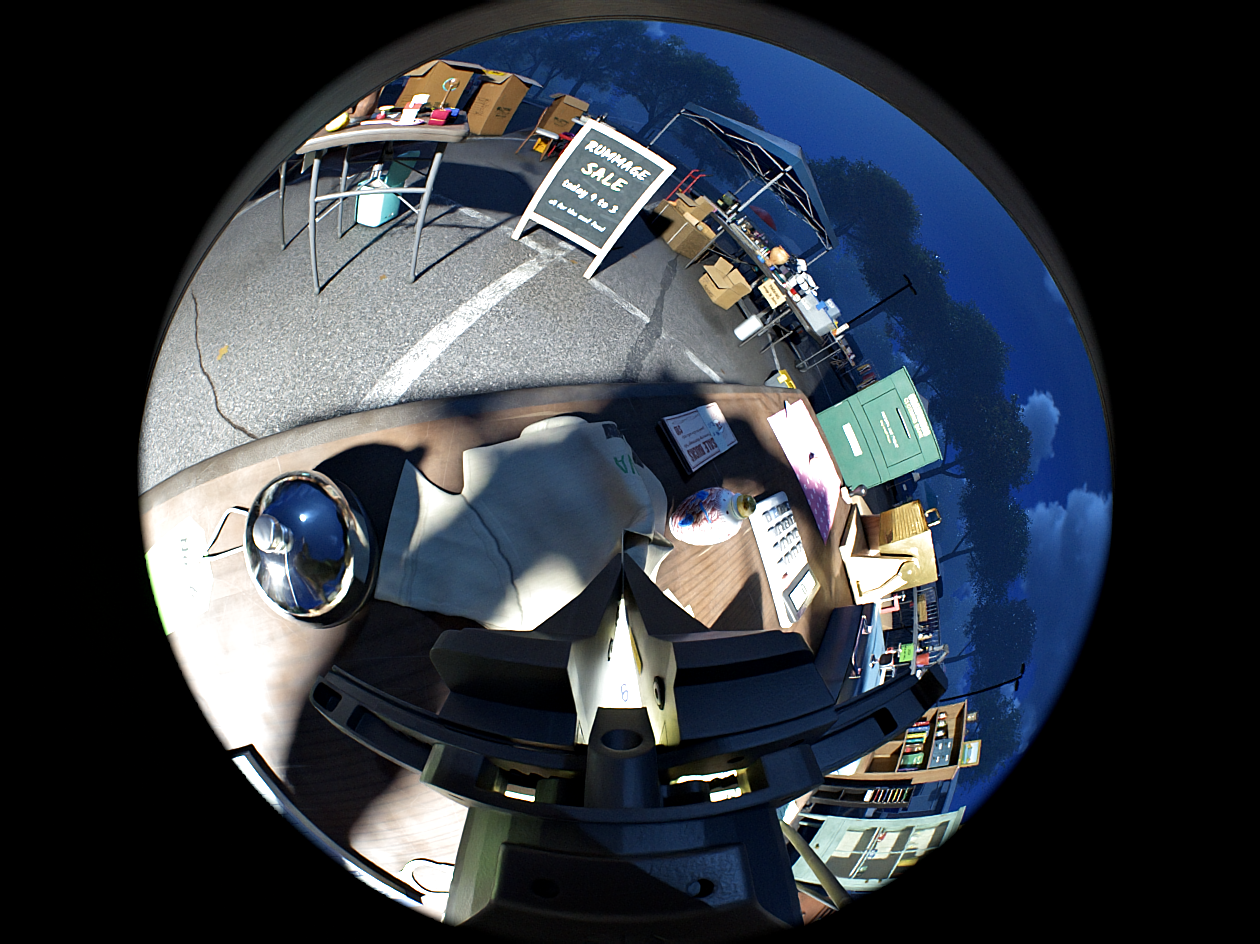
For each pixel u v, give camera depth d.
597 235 1.401
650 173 1.092
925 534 0.381
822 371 6.482
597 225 1.352
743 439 0.388
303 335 0.548
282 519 0.061
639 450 0.261
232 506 0.057
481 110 1.536
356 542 0.093
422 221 0.658
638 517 0.156
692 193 4.305
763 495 0.367
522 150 2.253
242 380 0.347
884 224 11.340
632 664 0.180
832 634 0.345
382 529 0.124
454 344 0.951
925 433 1.577
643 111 36.848
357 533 0.095
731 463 0.345
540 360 1.171
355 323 0.704
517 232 1.343
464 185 1.326
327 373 0.608
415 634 0.115
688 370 1.857
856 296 40.830
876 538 0.633
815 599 0.372
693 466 0.283
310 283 0.566
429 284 0.951
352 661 0.085
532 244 1.459
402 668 0.102
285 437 0.094
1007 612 8.403
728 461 0.343
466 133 0.377
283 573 0.055
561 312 1.361
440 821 0.056
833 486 0.614
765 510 0.332
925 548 0.381
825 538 0.469
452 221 1.144
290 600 0.056
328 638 0.081
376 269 0.795
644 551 0.145
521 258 1.350
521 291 1.255
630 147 0.960
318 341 0.593
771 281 2.177
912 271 12.339
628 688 0.170
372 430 0.136
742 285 2.603
